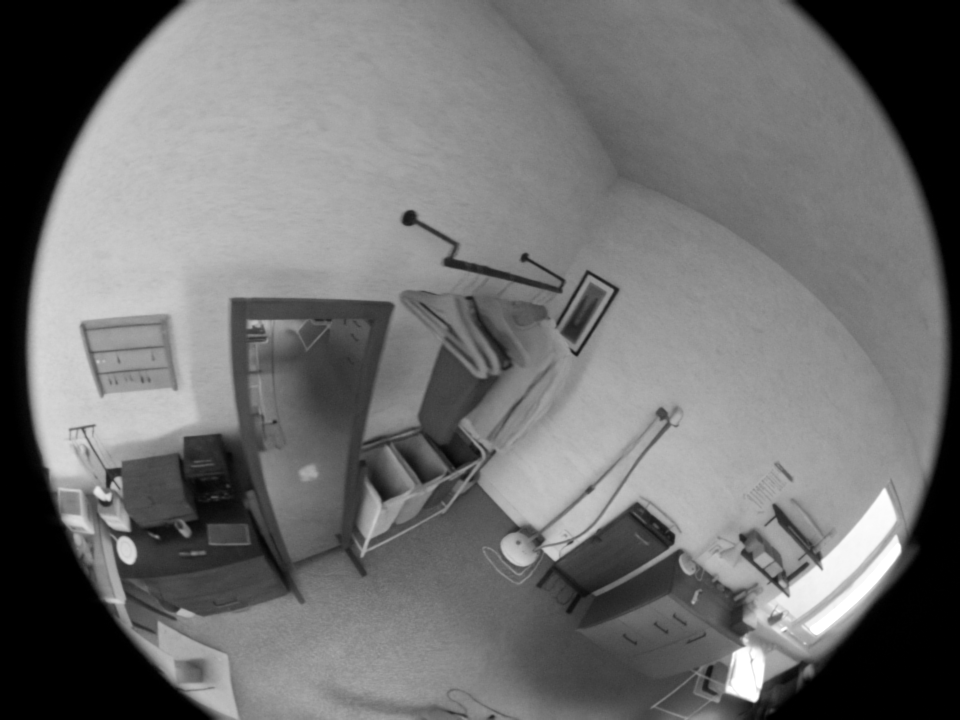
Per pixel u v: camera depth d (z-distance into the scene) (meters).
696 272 1.254
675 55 0.326
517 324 1.175
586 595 1.537
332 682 0.533
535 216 1.200
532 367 1.121
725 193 0.817
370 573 1.269
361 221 0.697
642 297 1.466
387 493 1.399
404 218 0.783
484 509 2.107
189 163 0.266
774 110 0.249
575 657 1.087
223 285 0.496
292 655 0.564
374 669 0.722
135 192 0.179
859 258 0.307
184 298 0.418
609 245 1.559
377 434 1.374
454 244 0.673
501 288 1.368
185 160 0.254
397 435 1.462
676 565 1.134
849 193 0.202
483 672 0.902
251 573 0.533
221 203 0.387
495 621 1.268
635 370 1.518
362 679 0.632
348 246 0.716
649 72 0.456
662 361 1.415
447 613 1.227
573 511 1.786
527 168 0.978
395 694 0.614
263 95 0.298
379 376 1.137
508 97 0.702
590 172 1.255
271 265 0.577
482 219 1.006
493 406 1.268
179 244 0.347
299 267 0.642
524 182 1.019
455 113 0.647
